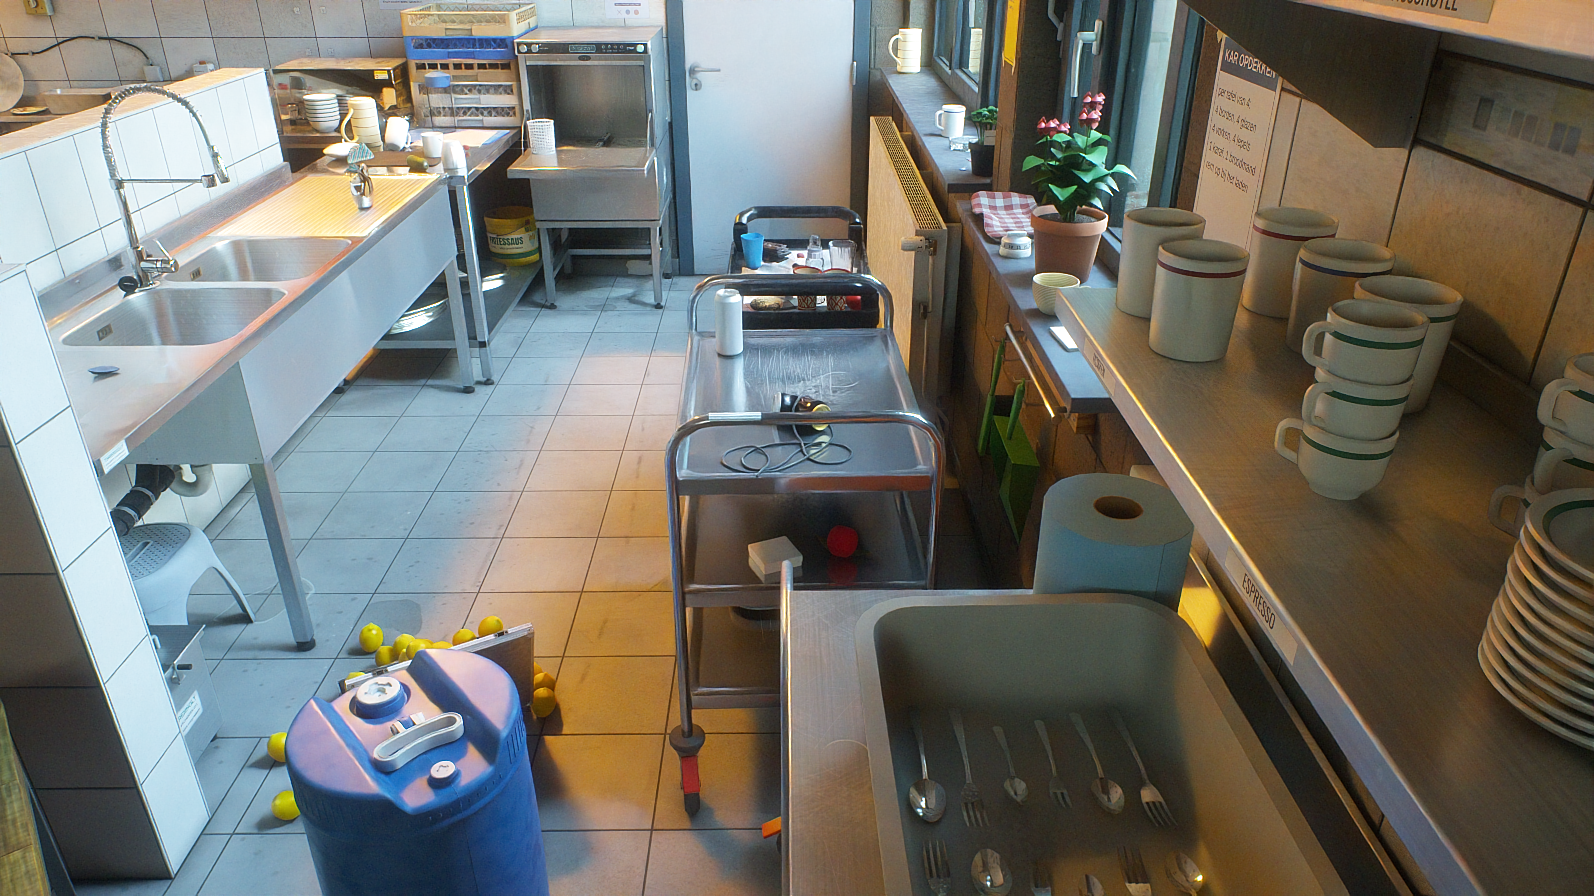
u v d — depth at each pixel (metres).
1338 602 0.661
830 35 5.252
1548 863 0.482
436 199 3.938
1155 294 1.010
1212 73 1.517
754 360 2.643
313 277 2.929
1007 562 2.937
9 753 1.686
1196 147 1.576
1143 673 1.322
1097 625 1.323
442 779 1.599
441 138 4.330
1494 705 0.577
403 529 3.455
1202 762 1.166
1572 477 0.654
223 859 2.269
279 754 2.488
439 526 3.473
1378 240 1.092
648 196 4.981
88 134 2.887
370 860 1.593
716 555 2.346
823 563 2.318
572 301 5.412
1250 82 1.386
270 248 3.299
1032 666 1.339
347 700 1.779
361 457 3.900
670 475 2.052
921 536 3.422
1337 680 0.595
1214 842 1.123
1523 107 0.878
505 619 3.025
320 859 1.645
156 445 2.604
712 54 5.284
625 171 4.536
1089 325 1.090
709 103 5.389
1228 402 0.924
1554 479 0.664
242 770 2.500
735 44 5.264
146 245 3.119
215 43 5.235
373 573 3.230
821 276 2.757
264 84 3.867
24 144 2.666
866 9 5.193
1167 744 1.253
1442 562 0.701
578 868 2.249
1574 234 0.822
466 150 4.477
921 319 3.521
